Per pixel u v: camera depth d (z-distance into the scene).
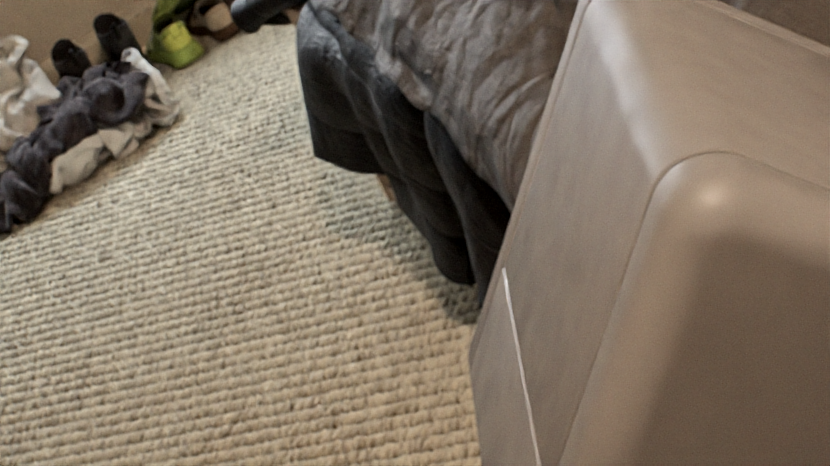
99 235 3.739
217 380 2.941
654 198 0.859
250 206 3.518
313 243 3.222
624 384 0.862
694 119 0.895
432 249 2.633
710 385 0.857
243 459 2.683
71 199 4.020
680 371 0.853
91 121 4.032
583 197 0.997
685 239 0.832
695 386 0.857
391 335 2.792
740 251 0.831
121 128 4.098
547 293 1.028
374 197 3.266
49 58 4.675
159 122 4.117
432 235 2.611
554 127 1.112
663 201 0.845
